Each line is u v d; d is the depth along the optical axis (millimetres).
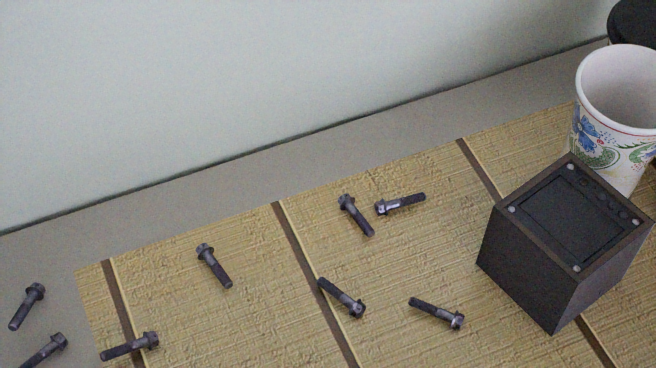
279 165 755
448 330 667
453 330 667
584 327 670
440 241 712
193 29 634
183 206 730
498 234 649
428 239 713
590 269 606
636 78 690
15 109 624
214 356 653
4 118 626
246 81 700
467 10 743
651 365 653
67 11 576
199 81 678
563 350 659
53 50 597
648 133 627
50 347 644
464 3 734
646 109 699
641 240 638
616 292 688
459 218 725
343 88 757
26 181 686
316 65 719
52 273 692
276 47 683
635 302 683
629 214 634
